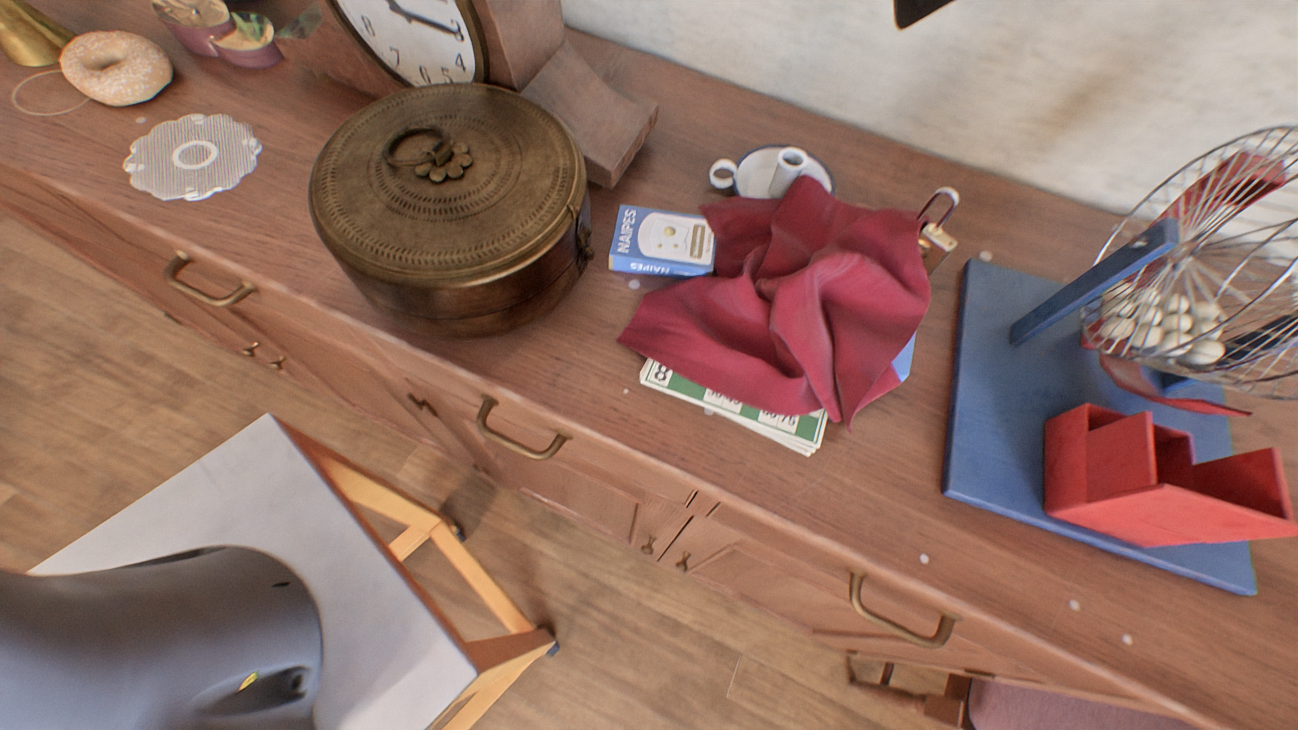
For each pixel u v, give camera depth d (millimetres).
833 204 510
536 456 517
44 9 591
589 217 440
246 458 553
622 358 453
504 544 1261
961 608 386
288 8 621
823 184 536
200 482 540
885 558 394
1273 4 410
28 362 1393
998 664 557
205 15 569
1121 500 345
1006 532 407
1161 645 379
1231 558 396
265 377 1408
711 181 530
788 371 439
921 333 479
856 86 572
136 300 1485
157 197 498
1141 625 384
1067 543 406
